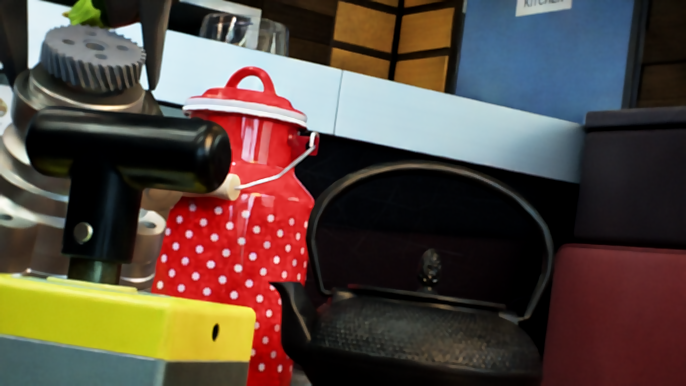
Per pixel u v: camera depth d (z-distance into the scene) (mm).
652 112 1599
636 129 1642
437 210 1621
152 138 432
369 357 893
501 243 1668
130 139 434
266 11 4903
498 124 1639
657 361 1487
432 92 1592
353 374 902
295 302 937
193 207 1049
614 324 1549
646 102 4039
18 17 636
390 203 1589
